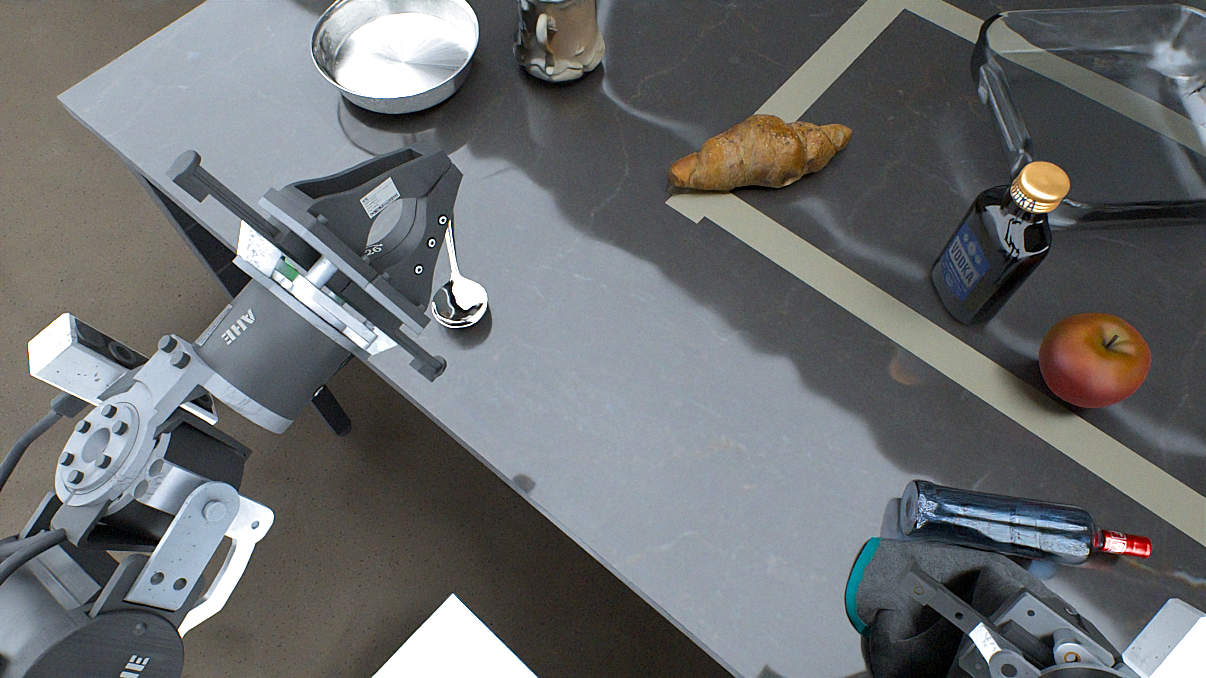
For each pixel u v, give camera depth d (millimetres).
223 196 332
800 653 526
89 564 351
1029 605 353
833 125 700
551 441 593
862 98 752
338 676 1272
